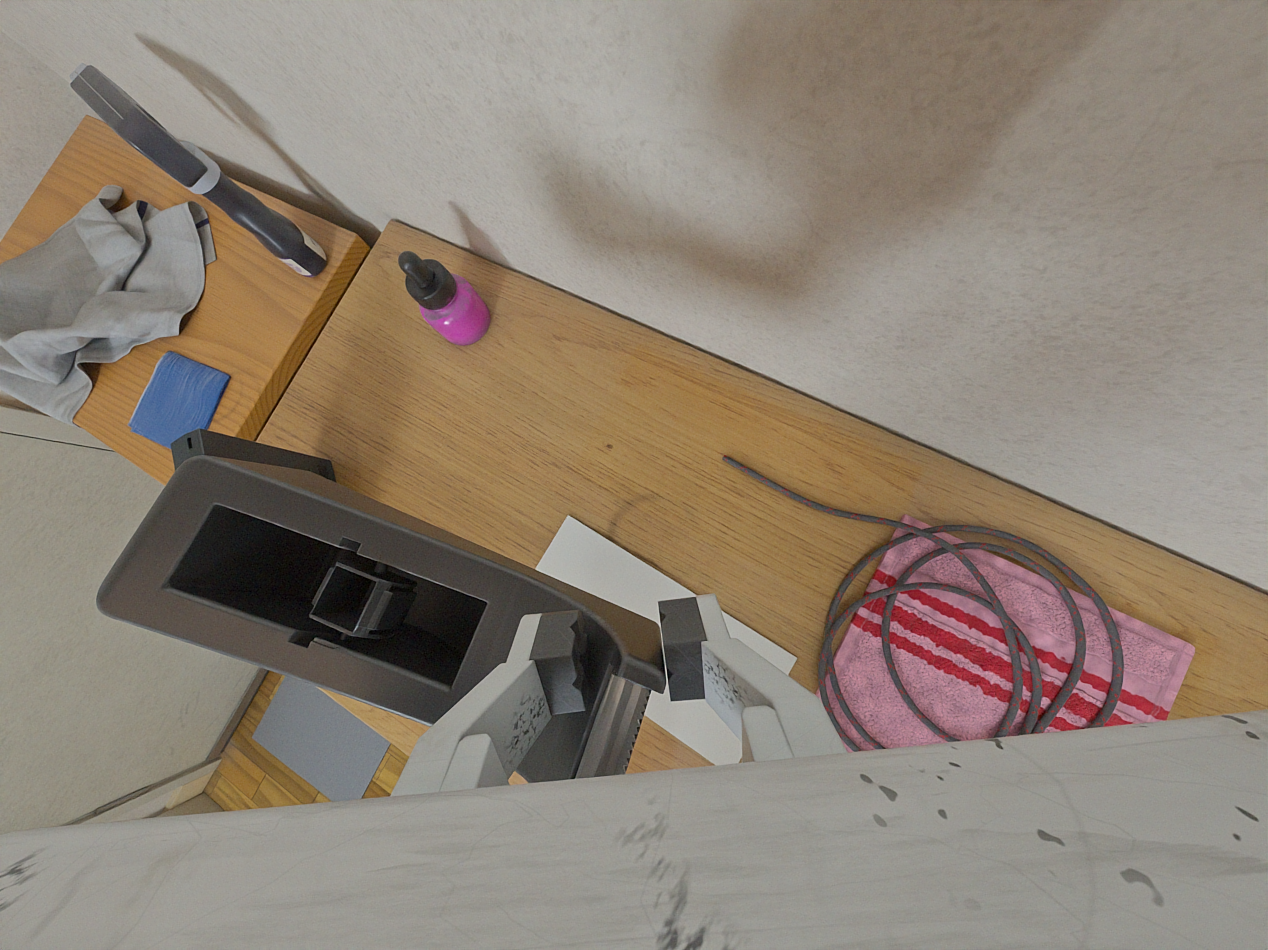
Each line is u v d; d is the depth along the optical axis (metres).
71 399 0.455
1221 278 0.128
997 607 0.271
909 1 0.107
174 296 0.456
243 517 0.128
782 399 0.325
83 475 0.705
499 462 0.351
